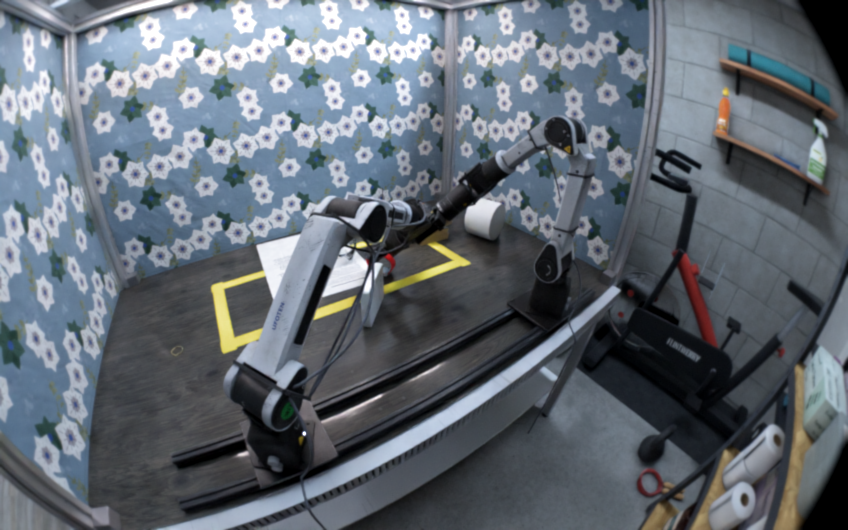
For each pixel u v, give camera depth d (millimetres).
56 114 447
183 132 787
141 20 539
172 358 598
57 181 479
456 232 1136
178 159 815
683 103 1005
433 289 831
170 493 339
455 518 883
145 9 520
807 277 558
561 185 943
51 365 342
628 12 514
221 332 682
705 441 880
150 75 646
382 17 930
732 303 1013
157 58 632
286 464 380
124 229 794
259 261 976
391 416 485
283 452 361
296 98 934
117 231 781
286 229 1132
